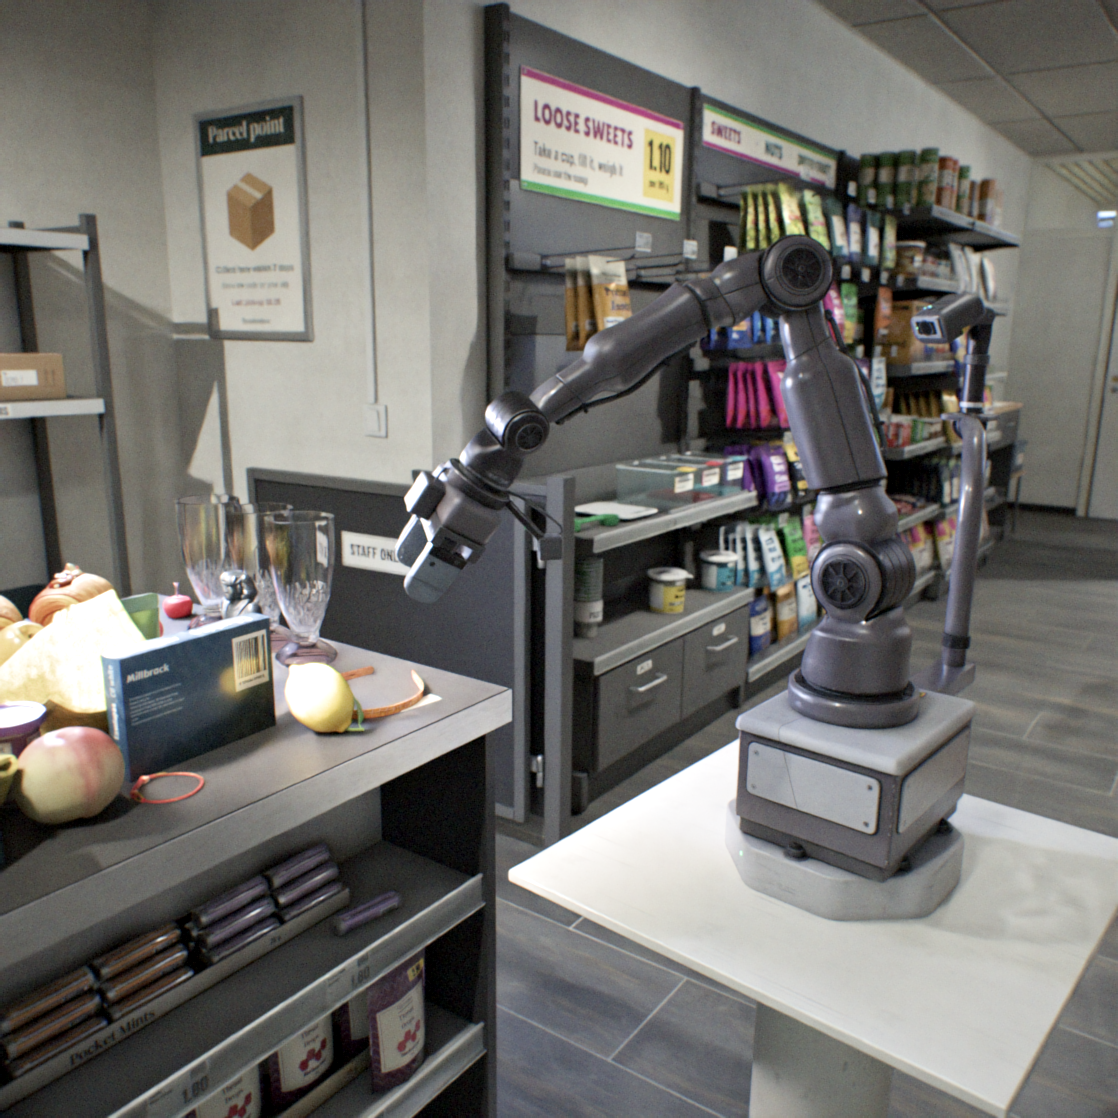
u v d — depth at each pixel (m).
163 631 1.372
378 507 2.564
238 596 1.083
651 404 3.353
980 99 5.609
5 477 2.756
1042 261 7.499
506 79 2.507
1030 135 6.583
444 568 0.954
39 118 2.692
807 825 0.965
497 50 2.489
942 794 0.999
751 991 0.856
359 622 2.681
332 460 2.801
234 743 1.005
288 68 2.618
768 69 3.793
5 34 2.594
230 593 1.076
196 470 3.177
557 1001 2.026
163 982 0.979
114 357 2.962
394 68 2.415
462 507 0.923
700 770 1.277
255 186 2.756
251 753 0.982
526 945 2.210
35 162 2.700
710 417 3.717
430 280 2.481
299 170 2.641
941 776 0.987
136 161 2.930
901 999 0.841
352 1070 1.171
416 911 1.148
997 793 2.978
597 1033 1.935
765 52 3.753
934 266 4.540
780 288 0.936
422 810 1.254
